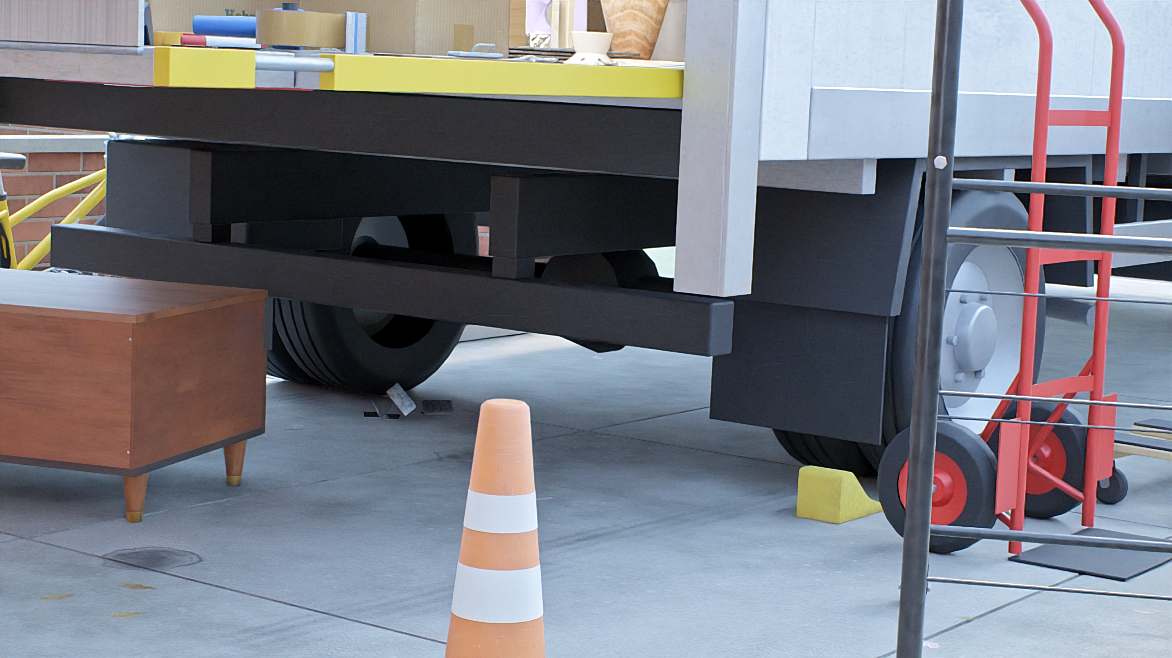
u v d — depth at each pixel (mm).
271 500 4214
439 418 5258
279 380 5752
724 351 3936
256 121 4359
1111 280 9826
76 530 3881
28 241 6951
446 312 4253
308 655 3143
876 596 3651
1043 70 3865
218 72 2776
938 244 2359
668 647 3272
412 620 3363
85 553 3718
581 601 3529
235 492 4275
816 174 4084
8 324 3944
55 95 4714
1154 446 4412
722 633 3367
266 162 4746
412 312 4306
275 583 3559
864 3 3896
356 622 3337
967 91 4274
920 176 4192
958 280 4553
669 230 4567
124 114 4588
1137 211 5179
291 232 4927
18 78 4783
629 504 4327
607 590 3610
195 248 4659
